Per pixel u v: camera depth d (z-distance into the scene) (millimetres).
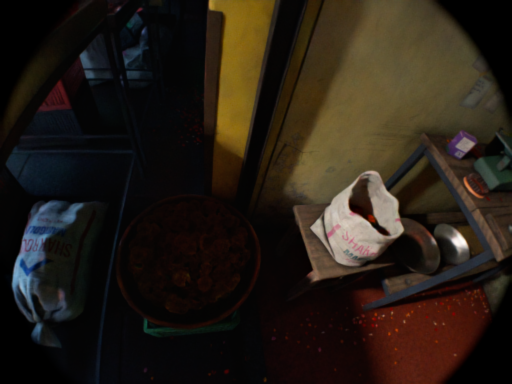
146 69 1715
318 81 640
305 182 1036
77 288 901
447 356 1089
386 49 575
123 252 803
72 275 887
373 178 781
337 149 884
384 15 501
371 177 782
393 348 1091
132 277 795
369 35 542
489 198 679
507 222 614
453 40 550
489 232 591
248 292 783
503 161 666
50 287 789
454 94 715
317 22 509
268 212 1216
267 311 1109
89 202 1151
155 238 793
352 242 714
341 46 562
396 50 579
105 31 745
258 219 1266
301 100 686
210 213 901
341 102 708
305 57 579
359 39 549
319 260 804
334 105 715
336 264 806
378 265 833
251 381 919
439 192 1296
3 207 992
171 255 734
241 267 786
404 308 1231
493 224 590
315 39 542
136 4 1019
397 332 1144
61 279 845
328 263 803
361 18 506
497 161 712
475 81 669
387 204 800
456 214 1400
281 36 525
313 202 1191
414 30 532
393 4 478
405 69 629
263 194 1071
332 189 1113
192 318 753
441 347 1119
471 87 691
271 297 1152
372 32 536
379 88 678
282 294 1171
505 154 683
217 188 989
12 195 1100
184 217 848
